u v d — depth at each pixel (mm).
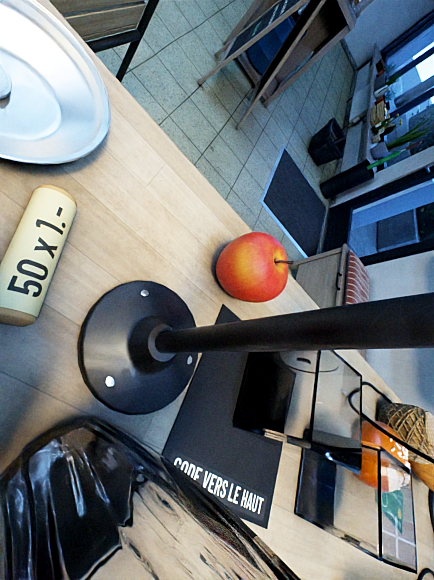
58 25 184
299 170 2562
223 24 2245
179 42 1803
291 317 95
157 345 168
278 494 250
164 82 1621
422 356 1376
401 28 4487
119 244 202
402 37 4477
